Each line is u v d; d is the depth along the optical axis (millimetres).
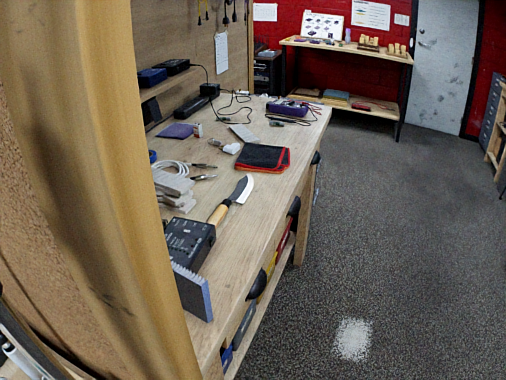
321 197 2293
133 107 168
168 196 757
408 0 2639
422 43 2806
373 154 2817
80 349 456
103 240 198
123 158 171
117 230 185
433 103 3174
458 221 2024
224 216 759
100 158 156
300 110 1219
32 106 155
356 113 3639
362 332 1406
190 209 781
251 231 716
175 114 1235
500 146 2433
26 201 235
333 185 2414
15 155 205
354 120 3467
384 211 2147
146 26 1013
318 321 1479
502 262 1657
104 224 187
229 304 560
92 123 144
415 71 3068
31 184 216
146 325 248
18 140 180
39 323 504
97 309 277
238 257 653
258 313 1304
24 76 145
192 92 1434
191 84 1408
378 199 2261
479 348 1210
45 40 126
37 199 224
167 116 1283
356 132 3201
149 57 1085
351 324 1449
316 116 1252
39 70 138
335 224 2054
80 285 261
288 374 1260
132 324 260
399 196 2287
